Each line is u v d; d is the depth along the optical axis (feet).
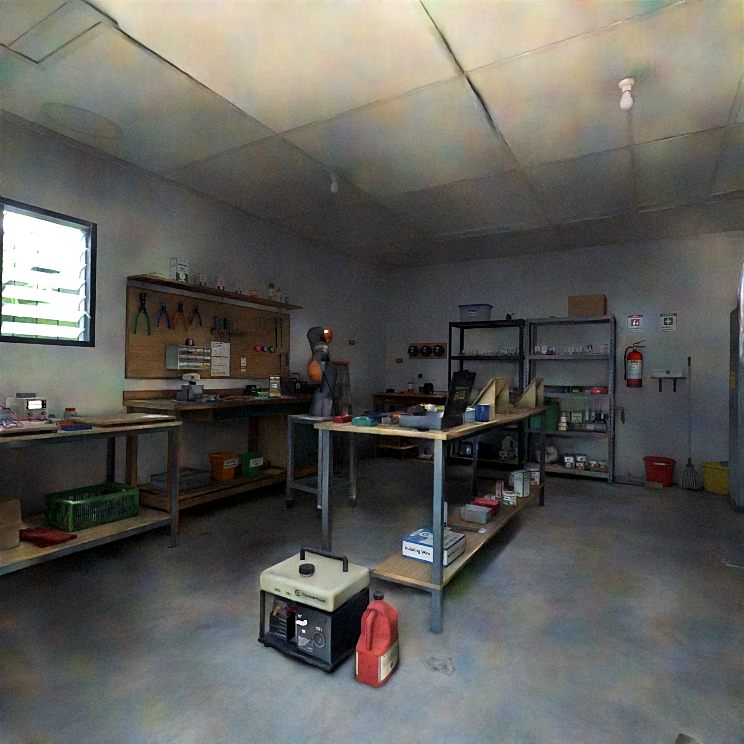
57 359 9.837
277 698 5.161
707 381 15.746
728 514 12.520
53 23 6.641
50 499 8.800
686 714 5.014
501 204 13.414
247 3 6.260
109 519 8.983
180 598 7.403
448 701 5.156
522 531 10.877
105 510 8.940
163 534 10.299
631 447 16.857
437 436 6.452
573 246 17.582
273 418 14.197
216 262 13.420
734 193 12.361
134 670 5.605
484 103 8.466
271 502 12.984
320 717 4.886
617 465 17.076
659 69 7.462
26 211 9.396
